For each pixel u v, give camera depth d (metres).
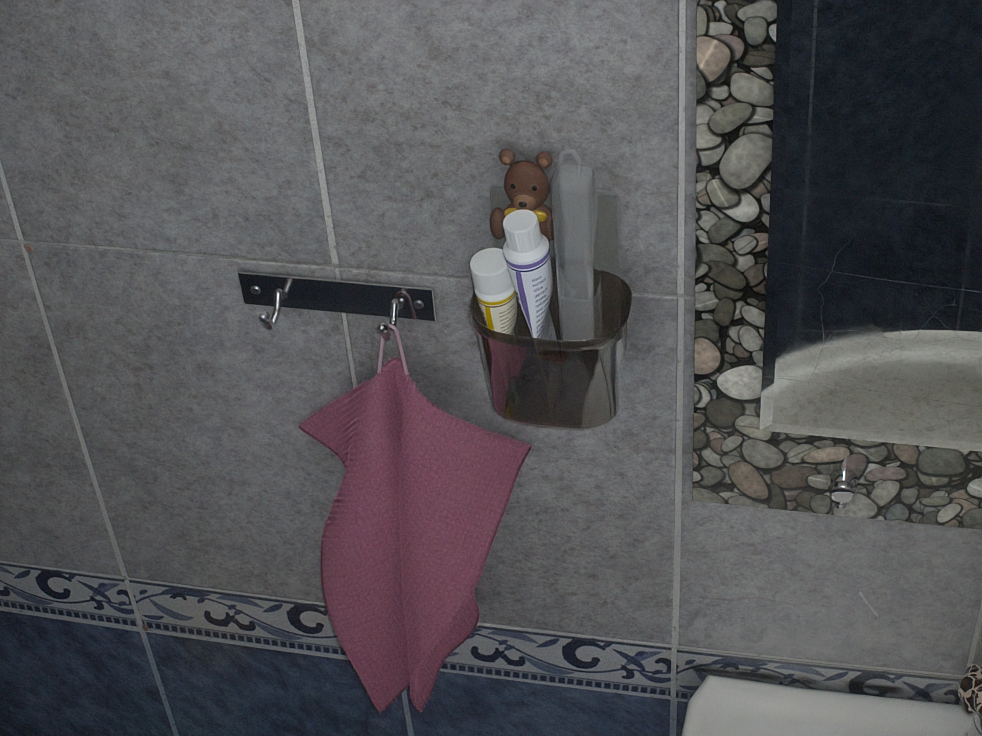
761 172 1.206
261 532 1.597
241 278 1.381
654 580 1.536
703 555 1.502
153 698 1.823
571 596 1.573
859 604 1.507
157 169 1.326
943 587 1.472
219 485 1.563
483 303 1.268
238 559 1.631
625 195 1.258
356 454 1.422
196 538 1.622
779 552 1.481
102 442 1.556
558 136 1.234
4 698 1.886
